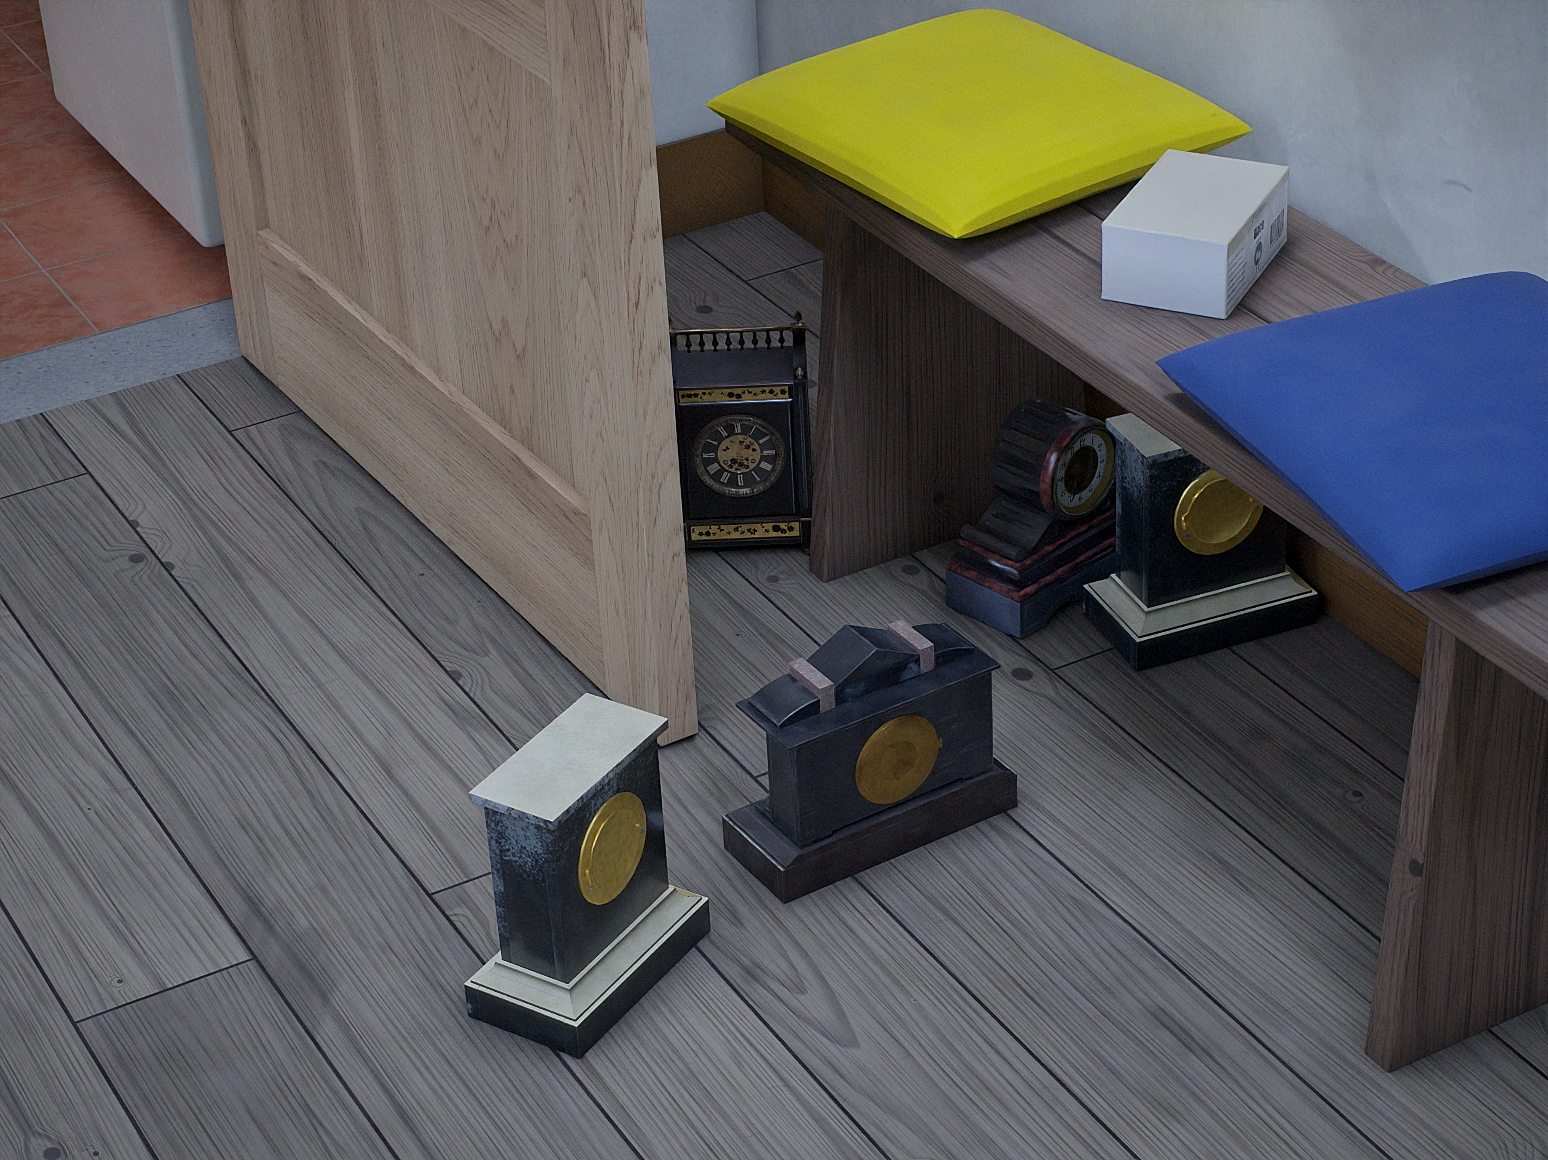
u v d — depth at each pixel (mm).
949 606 3163
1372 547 2294
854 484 3178
